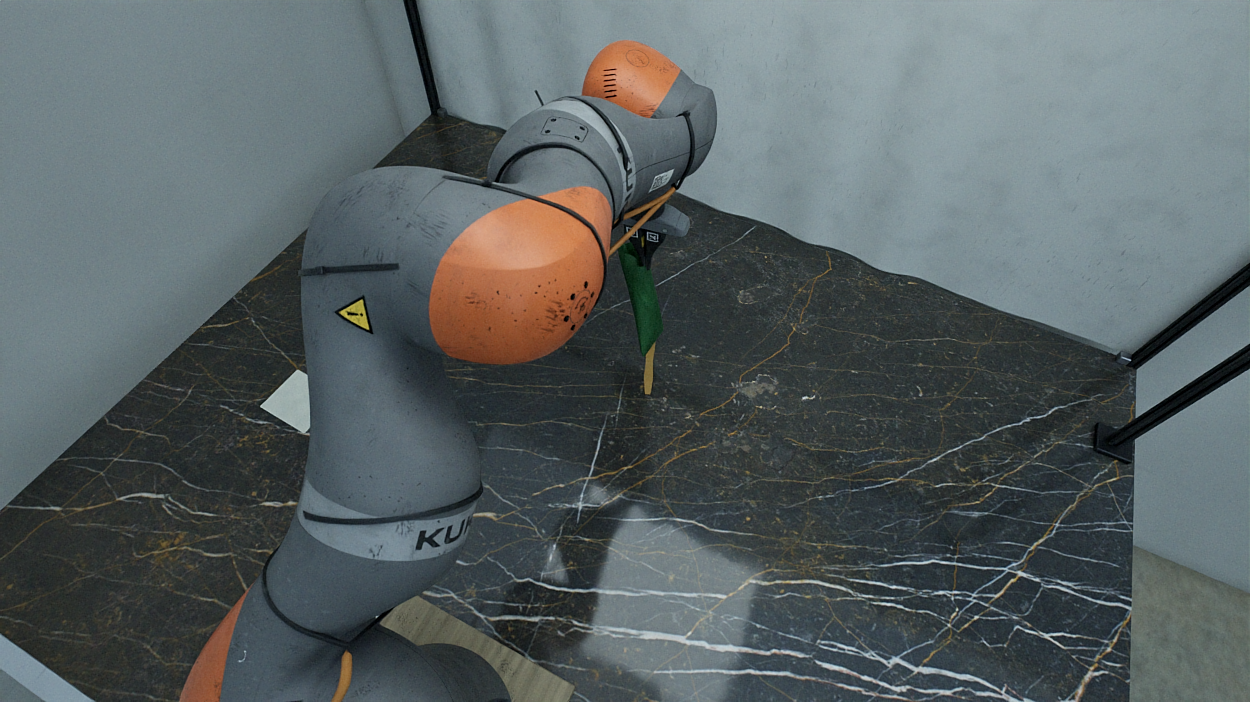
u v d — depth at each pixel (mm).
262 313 1254
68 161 1098
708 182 1420
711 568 1004
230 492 1048
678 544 1024
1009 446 1143
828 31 1061
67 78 1050
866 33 1036
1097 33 893
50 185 1087
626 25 1226
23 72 994
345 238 447
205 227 1390
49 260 1130
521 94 1471
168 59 1185
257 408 1136
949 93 1045
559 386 1183
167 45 1174
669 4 1147
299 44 1431
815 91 1150
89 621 932
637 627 952
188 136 1277
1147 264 1111
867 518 1059
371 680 513
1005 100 1020
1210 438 1407
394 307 443
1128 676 936
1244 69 858
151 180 1242
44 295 1145
